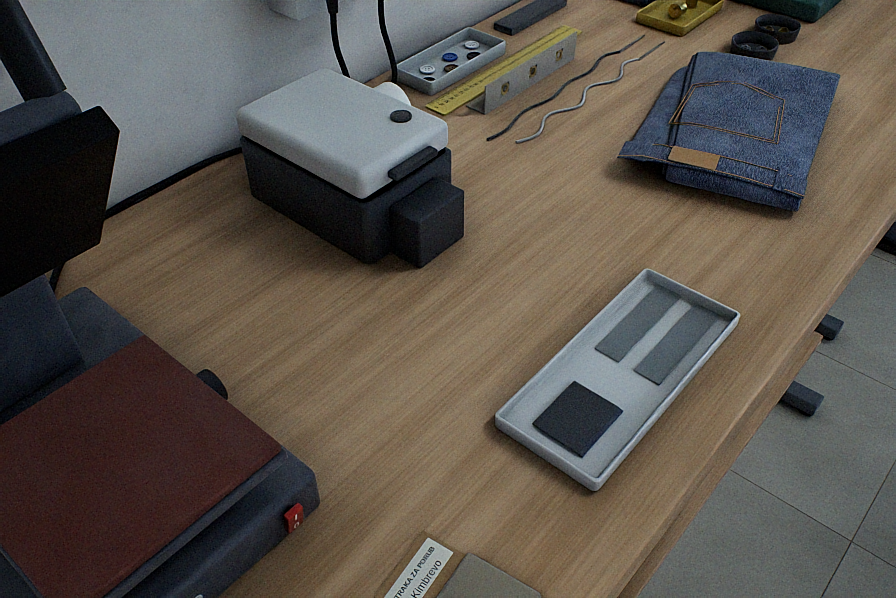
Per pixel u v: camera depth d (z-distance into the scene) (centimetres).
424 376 69.7
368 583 55.8
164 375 56.9
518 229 84.6
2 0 39.7
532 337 73.0
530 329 73.8
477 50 113.9
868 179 90.8
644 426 63.7
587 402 66.6
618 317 74.4
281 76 97.6
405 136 77.7
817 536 157.6
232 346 72.4
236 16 88.7
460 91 105.4
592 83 107.4
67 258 52.6
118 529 48.0
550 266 80.2
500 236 83.7
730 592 149.3
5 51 40.4
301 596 55.1
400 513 59.8
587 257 81.2
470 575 55.4
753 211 86.6
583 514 59.7
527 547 57.7
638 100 104.0
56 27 74.1
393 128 78.8
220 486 50.2
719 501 163.5
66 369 63.8
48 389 63.0
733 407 67.0
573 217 86.0
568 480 61.8
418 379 69.4
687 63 111.3
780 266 80.0
